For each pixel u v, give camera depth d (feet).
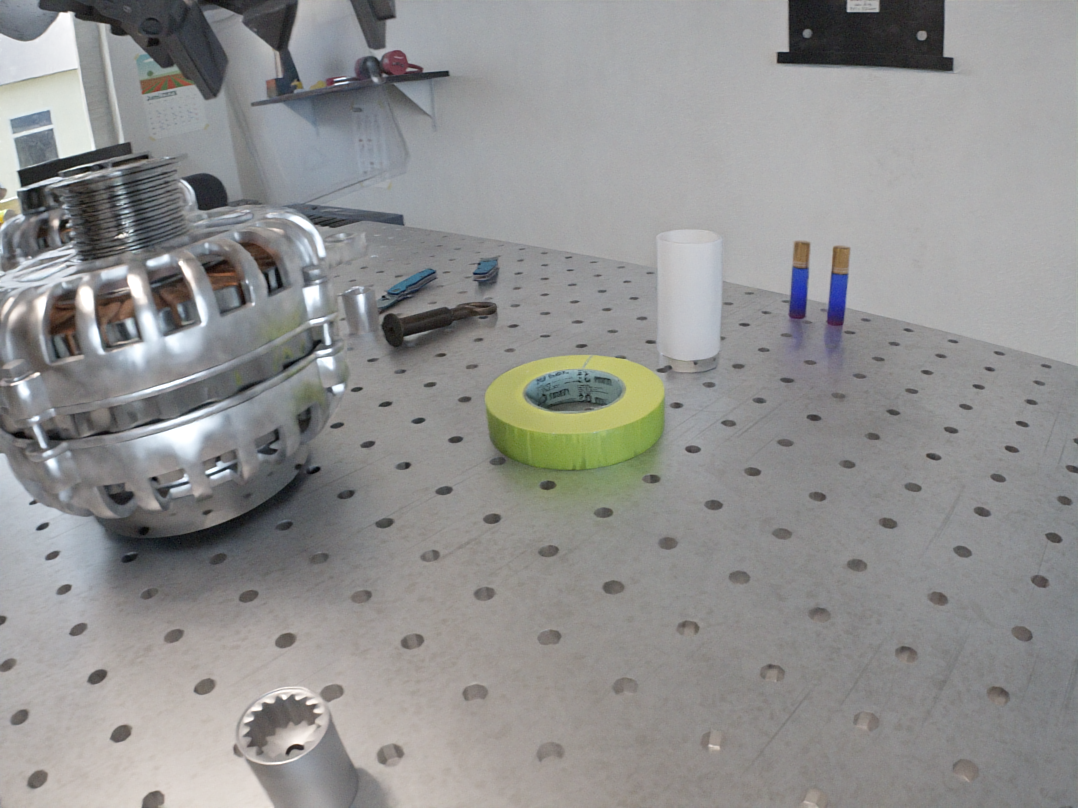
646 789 0.852
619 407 1.660
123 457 1.160
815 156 3.959
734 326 2.372
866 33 3.397
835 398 1.832
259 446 1.353
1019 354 2.015
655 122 4.715
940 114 3.296
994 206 3.272
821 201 4.050
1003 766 0.783
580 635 1.132
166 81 9.278
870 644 1.038
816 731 0.902
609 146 5.099
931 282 3.716
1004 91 2.985
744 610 1.148
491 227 6.463
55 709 0.979
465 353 2.309
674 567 1.270
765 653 1.053
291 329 1.340
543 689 1.030
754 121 4.163
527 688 1.034
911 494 1.398
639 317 2.519
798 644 1.061
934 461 1.504
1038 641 0.973
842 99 3.681
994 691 0.917
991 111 3.081
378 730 0.969
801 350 2.146
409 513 1.491
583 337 2.365
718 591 1.199
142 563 1.360
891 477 1.465
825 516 1.364
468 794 0.864
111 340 1.102
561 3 4.854
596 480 1.561
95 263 1.237
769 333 2.294
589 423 1.598
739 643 1.080
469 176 6.415
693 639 1.100
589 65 4.918
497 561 1.326
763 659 1.042
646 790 0.851
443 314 2.509
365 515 1.493
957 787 0.772
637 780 0.867
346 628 1.175
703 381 1.987
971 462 1.483
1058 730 0.810
